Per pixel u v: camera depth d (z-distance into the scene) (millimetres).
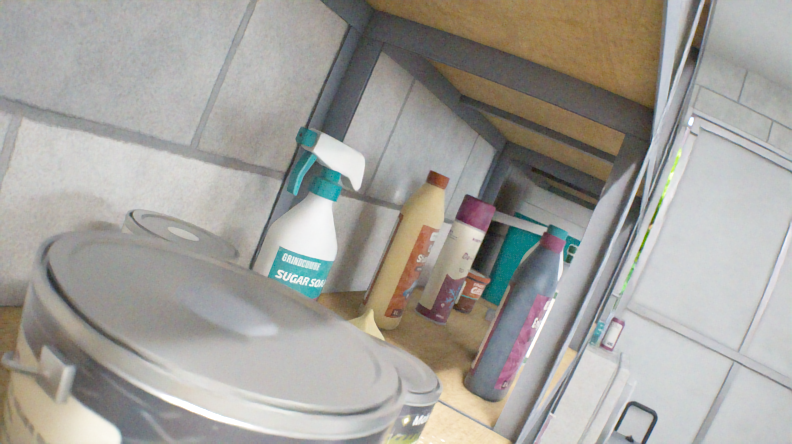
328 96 822
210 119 650
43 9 416
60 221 523
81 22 455
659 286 3142
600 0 450
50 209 507
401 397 246
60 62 454
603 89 705
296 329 273
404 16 790
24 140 454
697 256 3073
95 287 214
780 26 2261
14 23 397
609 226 700
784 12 2116
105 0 466
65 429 184
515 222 1721
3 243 472
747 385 2925
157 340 197
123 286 229
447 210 1486
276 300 303
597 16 487
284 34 696
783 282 2881
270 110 736
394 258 966
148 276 253
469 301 1414
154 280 252
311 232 668
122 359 178
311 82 785
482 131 1443
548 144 1379
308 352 251
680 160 3107
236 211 761
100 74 497
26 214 484
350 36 805
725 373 2978
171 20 542
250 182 762
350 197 1017
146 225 480
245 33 639
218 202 722
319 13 735
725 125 3013
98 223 567
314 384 221
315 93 804
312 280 685
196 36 579
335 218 1001
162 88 570
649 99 650
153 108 571
